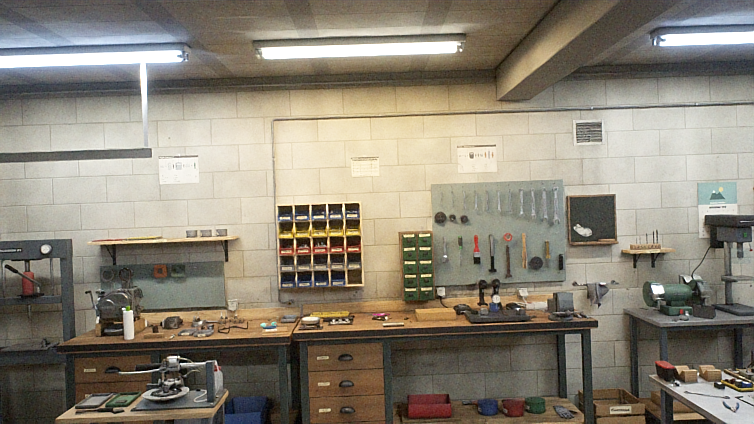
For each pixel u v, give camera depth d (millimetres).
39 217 4534
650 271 4625
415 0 2945
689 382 2726
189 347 3918
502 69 4333
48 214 4535
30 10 2882
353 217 4380
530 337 4613
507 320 3990
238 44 3616
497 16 3253
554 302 4003
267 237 4567
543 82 3907
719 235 4430
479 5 3057
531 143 4597
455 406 4464
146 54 3594
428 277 4385
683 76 4612
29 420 4550
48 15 2964
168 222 4552
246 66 4185
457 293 4599
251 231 4565
